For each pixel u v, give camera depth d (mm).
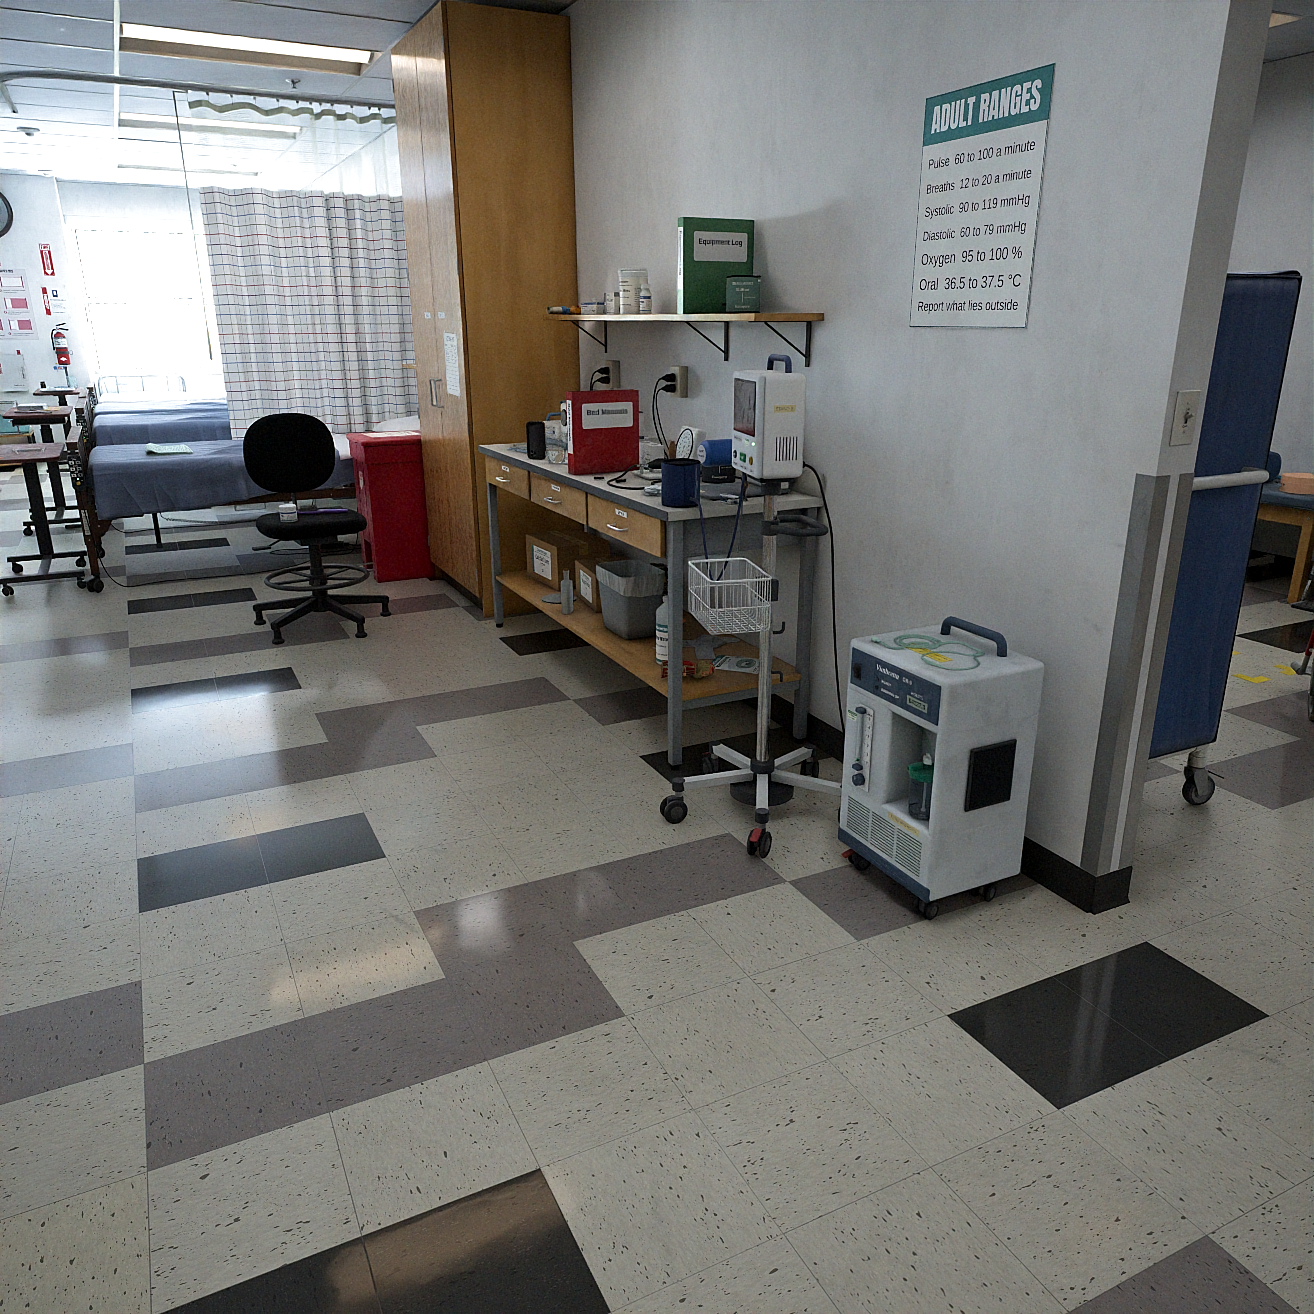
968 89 2536
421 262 5090
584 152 4558
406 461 5637
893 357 2924
